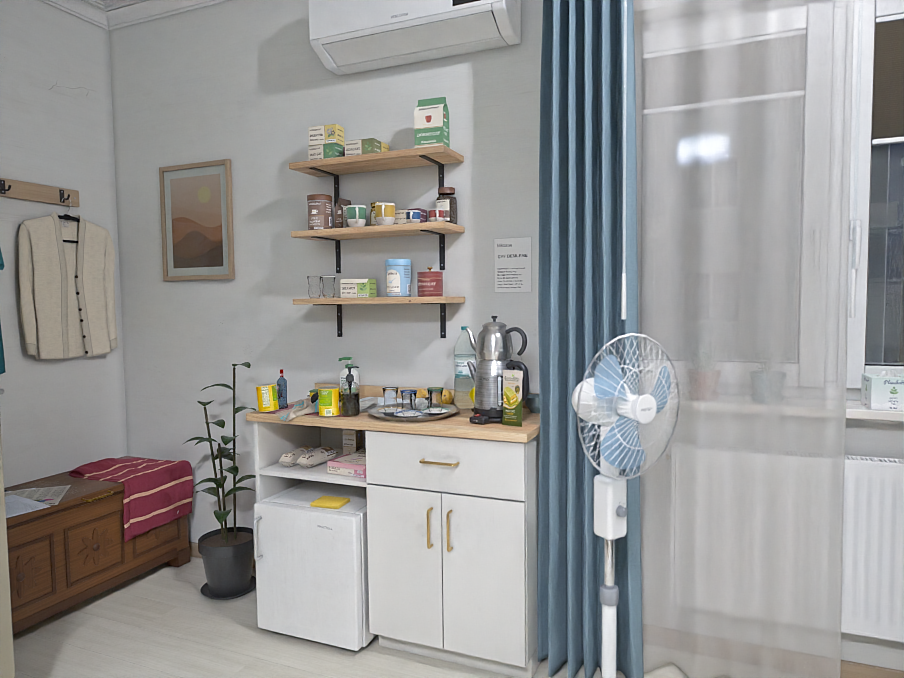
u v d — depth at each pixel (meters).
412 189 2.621
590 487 2.056
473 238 2.529
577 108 2.026
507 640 2.082
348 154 2.563
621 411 1.584
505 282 2.485
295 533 2.337
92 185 3.160
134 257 3.260
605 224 1.968
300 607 2.350
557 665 2.149
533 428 2.081
